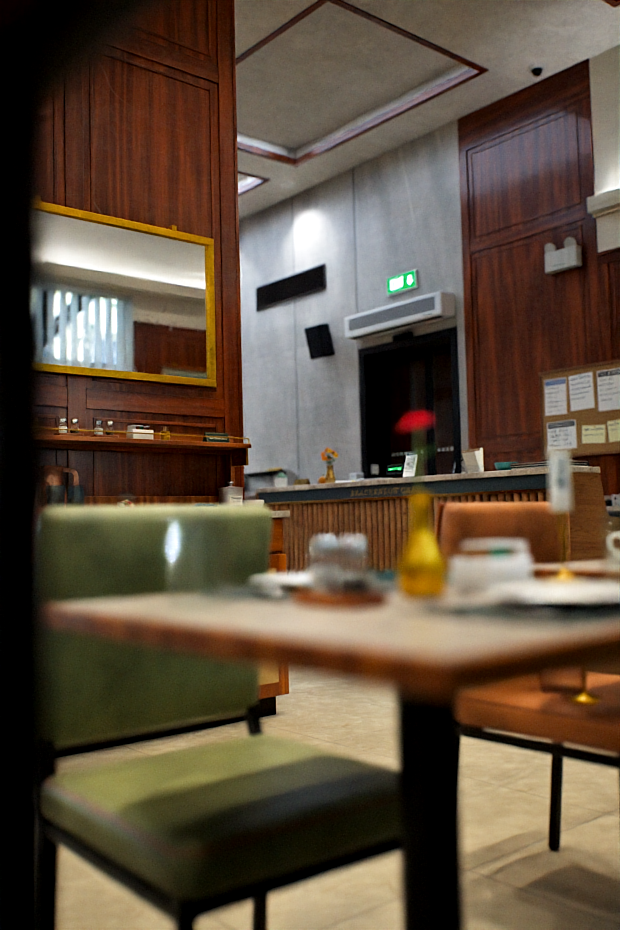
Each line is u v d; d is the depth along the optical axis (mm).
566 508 1297
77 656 1466
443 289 7689
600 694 1912
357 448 8479
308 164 8495
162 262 4178
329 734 3603
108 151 4058
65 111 3924
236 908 1996
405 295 8033
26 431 491
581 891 2041
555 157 6857
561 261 6706
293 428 9221
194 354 4261
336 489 5459
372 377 8473
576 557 4219
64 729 1470
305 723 3810
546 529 2241
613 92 6490
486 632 774
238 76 7114
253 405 9757
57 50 438
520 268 7089
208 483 4297
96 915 1978
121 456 4010
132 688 1532
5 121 494
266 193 9217
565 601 891
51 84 471
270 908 1992
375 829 1259
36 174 504
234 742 1590
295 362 9214
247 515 1645
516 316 7111
